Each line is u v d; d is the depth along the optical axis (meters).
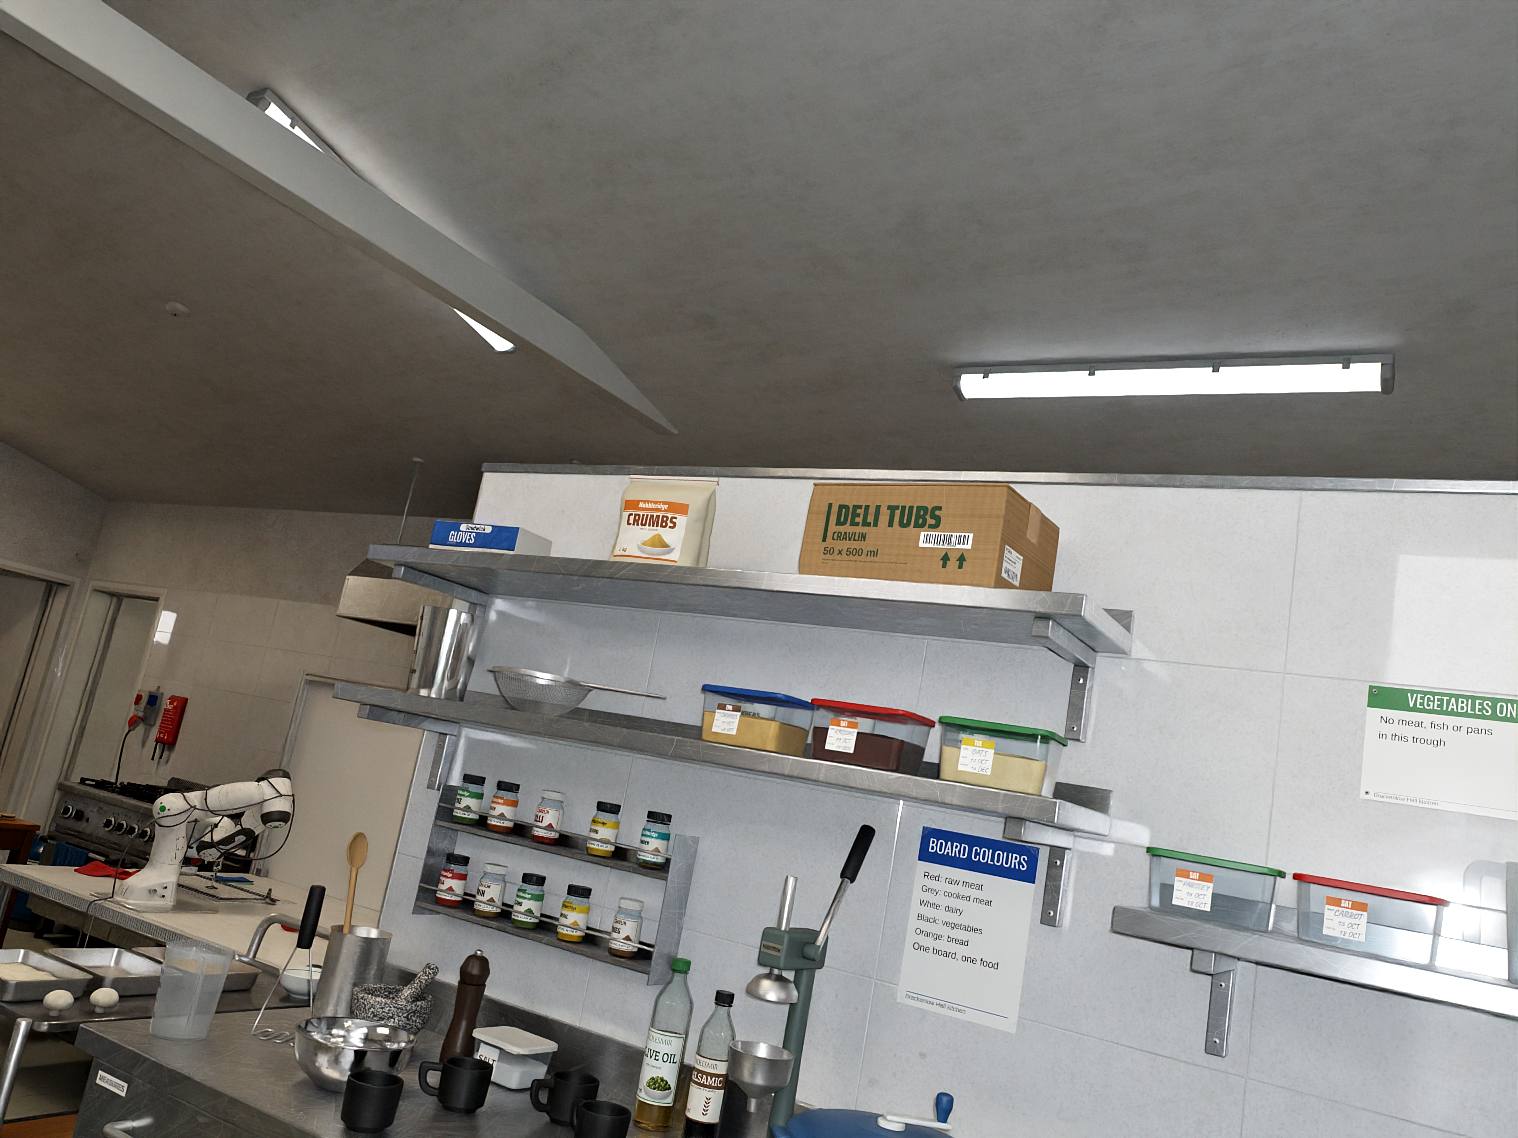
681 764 2.350
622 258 3.843
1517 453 3.462
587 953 2.245
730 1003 2.074
